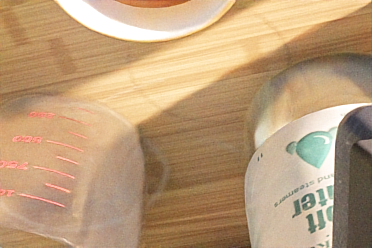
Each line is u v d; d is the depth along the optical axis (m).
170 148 0.357
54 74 0.337
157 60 0.330
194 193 0.371
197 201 0.374
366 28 0.318
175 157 0.360
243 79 0.334
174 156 0.359
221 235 0.386
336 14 0.315
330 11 0.314
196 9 0.276
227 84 0.336
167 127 0.350
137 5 0.286
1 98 0.345
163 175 0.366
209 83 0.336
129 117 0.348
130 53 0.329
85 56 0.331
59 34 0.325
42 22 0.323
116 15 0.278
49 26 0.323
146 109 0.345
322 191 0.235
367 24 0.317
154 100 0.342
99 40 0.326
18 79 0.339
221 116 0.345
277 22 0.318
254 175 0.276
